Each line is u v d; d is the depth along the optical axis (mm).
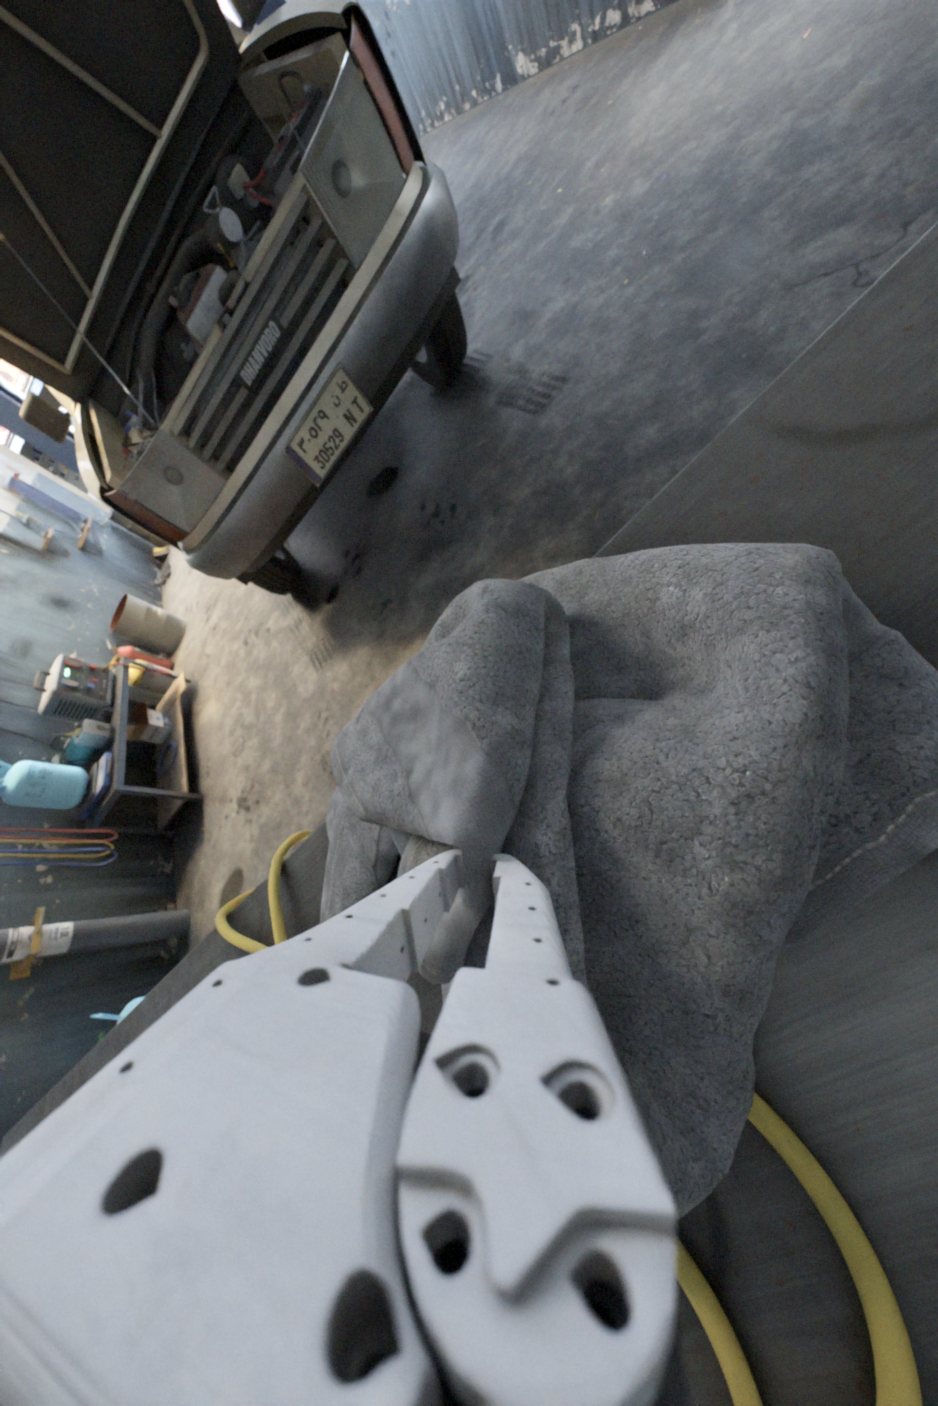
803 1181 88
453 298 1511
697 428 1071
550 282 1638
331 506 2328
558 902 96
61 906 1786
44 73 1015
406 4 2501
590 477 1247
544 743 119
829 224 995
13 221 1165
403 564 1732
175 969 294
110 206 1295
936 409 114
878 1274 79
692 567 114
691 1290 94
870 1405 79
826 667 83
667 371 1177
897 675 93
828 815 84
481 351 1812
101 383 1688
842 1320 84
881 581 112
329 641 1934
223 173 1403
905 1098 87
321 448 1288
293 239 1193
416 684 141
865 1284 79
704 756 94
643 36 1713
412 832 137
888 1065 89
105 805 1993
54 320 1399
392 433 2116
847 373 131
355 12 929
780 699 85
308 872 231
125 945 1865
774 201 1108
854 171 991
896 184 921
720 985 89
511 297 1783
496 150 2296
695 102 1405
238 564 1525
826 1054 95
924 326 121
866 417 124
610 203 1542
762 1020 104
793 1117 96
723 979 89
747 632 97
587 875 110
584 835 110
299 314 1173
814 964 101
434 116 2987
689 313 1183
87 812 2037
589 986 113
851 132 1022
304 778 1754
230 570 1547
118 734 2173
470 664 118
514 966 60
